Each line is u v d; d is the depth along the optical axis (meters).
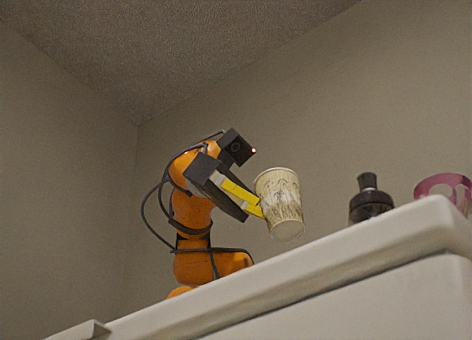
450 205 0.727
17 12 2.157
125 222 2.282
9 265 1.846
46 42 2.247
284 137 2.041
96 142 2.318
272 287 0.799
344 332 0.719
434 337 0.658
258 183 1.325
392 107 1.846
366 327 0.707
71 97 2.304
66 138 2.209
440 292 0.678
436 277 0.688
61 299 1.943
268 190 1.300
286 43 2.253
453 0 1.902
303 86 2.100
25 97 2.132
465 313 0.661
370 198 0.896
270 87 2.192
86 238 2.112
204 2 2.131
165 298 2.011
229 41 2.246
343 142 1.890
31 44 2.245
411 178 1.697
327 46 2.124
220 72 2.347
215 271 1.510
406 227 0.729
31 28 2.204
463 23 1.840
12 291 1.822
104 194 2.252
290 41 2.245
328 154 1.902
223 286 0.844
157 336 0.875
